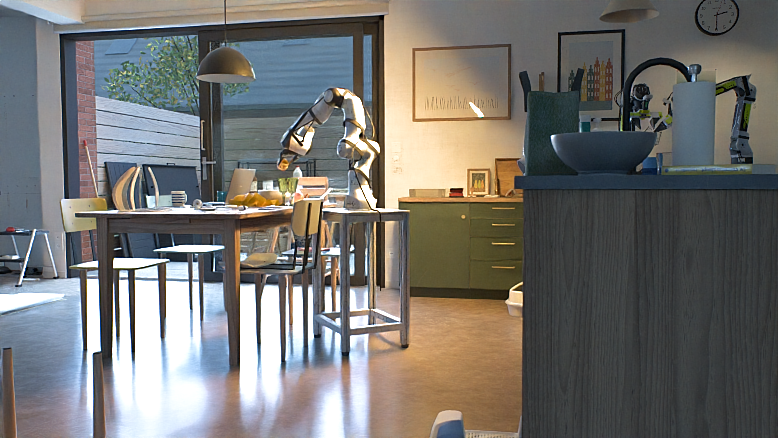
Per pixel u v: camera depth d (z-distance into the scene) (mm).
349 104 3546
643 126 4984
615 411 1423
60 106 6022
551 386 1448
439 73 5270
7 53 6592
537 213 1435
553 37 5085
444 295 4998
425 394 2725
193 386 2842
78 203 3602
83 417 2470
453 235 4889
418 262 4955
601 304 1417
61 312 4488
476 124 5244
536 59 5121
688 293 1379
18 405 2606
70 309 4594
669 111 3100
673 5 4894
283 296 3209
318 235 3408
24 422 2420
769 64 4781
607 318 1416
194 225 3180
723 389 1375
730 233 1356
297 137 3781
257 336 3596
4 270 6435
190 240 7328
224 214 3038
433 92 5289
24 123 6595
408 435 2283
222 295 5146
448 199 4862
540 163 2004
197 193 8466
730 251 1357
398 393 2739
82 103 6466
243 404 2609
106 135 6841
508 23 5150
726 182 1343
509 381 2898
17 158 6634
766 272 1345
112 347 3342
